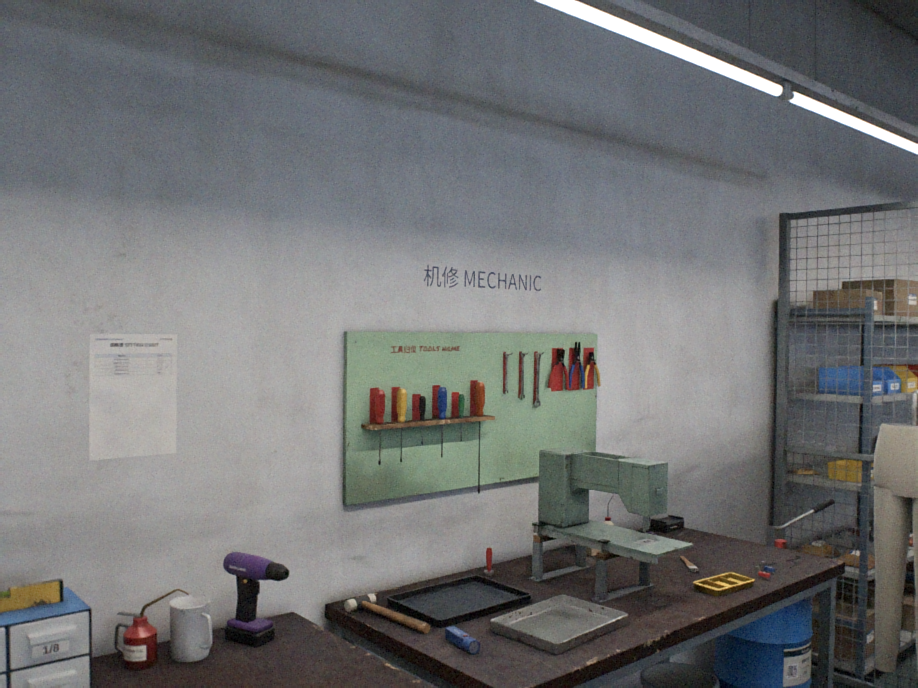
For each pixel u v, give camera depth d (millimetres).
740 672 3235
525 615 2190
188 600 1946
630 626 2138
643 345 3253
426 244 2532
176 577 2032
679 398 3421
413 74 2487
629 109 3172
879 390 3735
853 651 3691
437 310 2565
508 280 2763
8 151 1768
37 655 1601
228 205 2106
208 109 2066
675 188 3378
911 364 4617
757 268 3814
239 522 2141
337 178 2319
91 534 1897
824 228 4252
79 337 1874
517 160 2781
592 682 1928
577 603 2265
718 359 3610
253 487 2166
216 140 2082
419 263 2515
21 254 1790
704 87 3507
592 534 2437
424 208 2524
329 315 2310
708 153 3533
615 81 3114
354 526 2376
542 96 2855
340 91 2319
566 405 2936
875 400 3621
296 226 2236
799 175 4067
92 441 1896
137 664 1815
